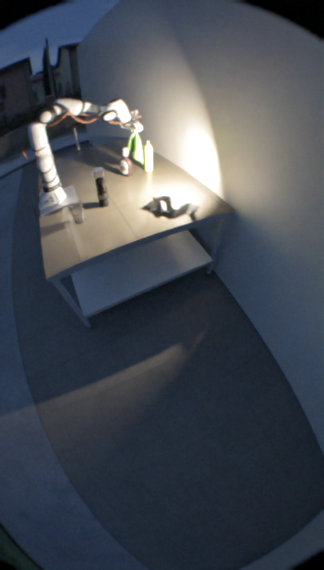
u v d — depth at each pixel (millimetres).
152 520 736
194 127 1060
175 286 1730
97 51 1109
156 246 1657
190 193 1216
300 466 847
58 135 5214
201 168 1277
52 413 1180
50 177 1007
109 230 1026
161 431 1153
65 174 1456
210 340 1488
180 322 1566
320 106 282
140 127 940
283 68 253
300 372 1116
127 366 1394
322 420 901
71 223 1072
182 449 1079
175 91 926
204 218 1082
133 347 1467
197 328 1539
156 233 1012
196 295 1686
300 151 546
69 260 927
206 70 586
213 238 1600
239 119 720
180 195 1199
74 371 1361
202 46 418
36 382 1292
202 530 644
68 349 1446
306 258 830
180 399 1271
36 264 1879
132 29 491
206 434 1129
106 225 1048
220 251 1590
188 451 1068
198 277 1777
